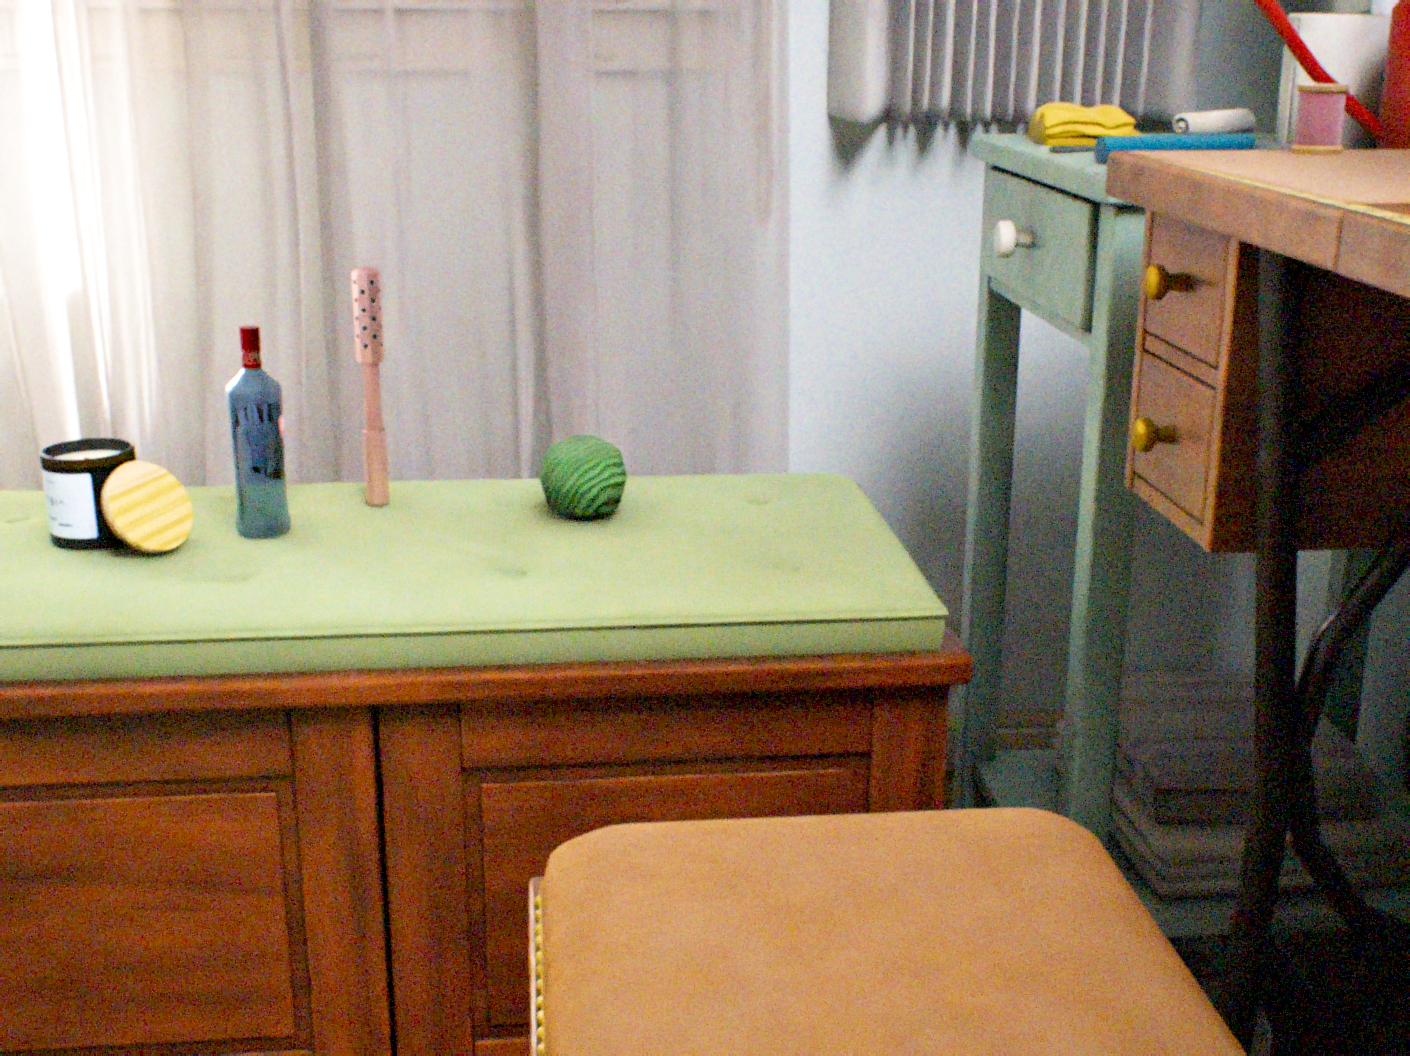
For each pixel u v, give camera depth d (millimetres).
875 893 817
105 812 1182
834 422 1874
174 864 1198
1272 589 989
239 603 1162
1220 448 982
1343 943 1639
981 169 1810
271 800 1192
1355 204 798
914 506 1912
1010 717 1992
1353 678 1622
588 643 1172
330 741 1182
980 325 1502
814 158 1789
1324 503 998
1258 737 1024
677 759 1213
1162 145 1216
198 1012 1234
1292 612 994
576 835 1223
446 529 1315
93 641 1134
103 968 1216
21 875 1189
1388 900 1362
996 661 1580
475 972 1251
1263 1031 1408
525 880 1229
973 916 796
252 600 1166
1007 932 781
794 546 1287
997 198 1415
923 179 1807
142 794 1185
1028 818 896
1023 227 1344
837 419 1874
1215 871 1358
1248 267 952
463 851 1217
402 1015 1250
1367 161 1008
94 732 1163
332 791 1193
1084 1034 704
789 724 1213
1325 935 1653
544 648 1170
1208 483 996
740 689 1180
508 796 1209
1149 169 1007
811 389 1861
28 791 1176
